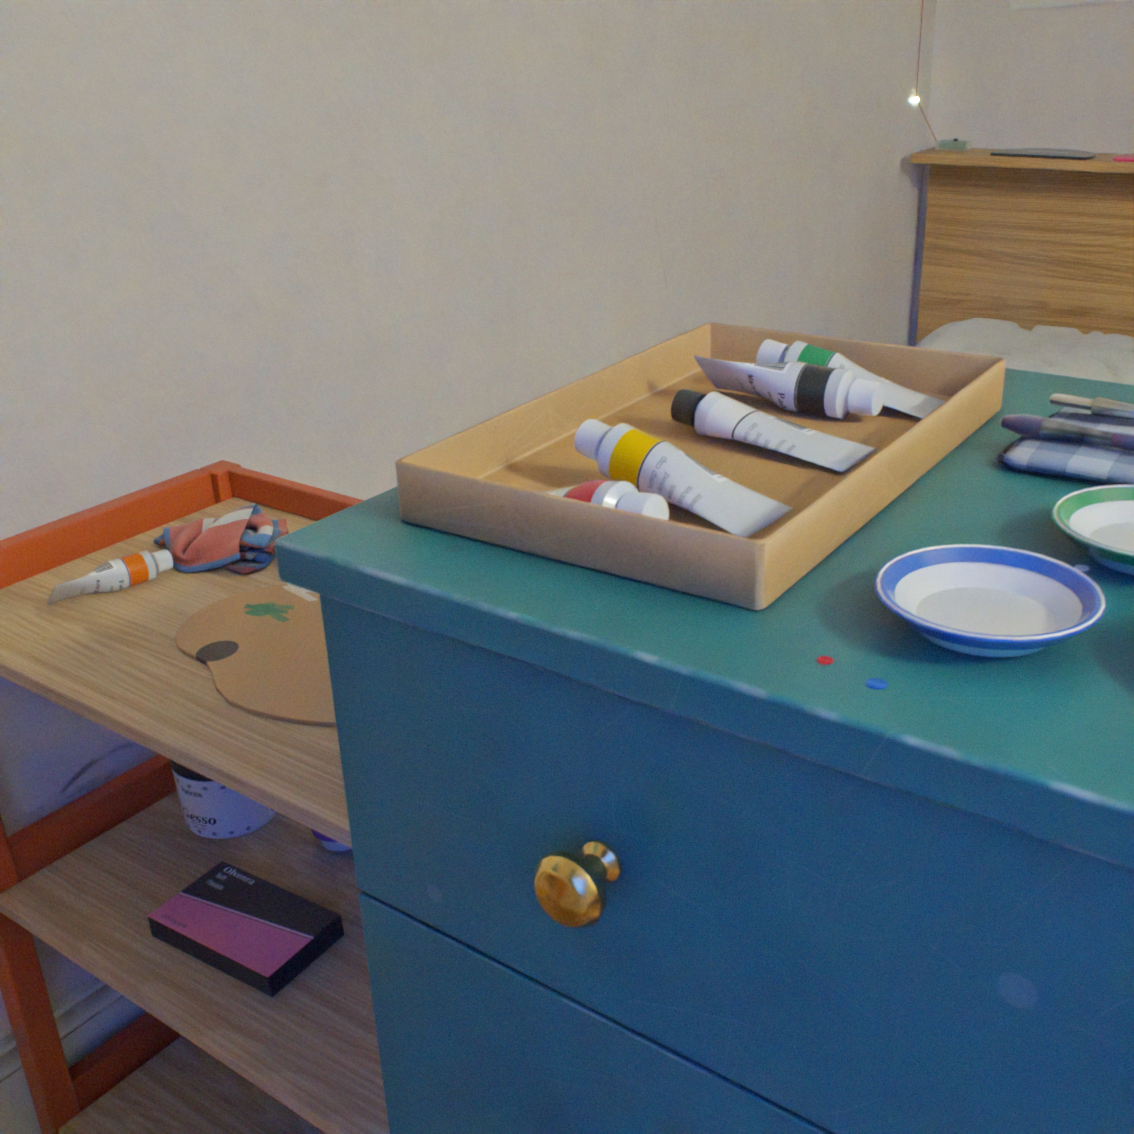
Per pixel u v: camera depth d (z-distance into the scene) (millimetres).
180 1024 1028
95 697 935
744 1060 528
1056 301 2624
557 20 1662
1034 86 2546
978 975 439
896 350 735
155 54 1205
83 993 1378
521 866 572
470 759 567
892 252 2704
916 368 732
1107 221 2510
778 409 719
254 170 1327
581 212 1795
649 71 1852
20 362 1164
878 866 449
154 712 912
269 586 1094
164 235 1257
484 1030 638
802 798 459
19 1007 1237
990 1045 447
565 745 526
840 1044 491
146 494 1238
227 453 1381
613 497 532
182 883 1192
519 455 658
